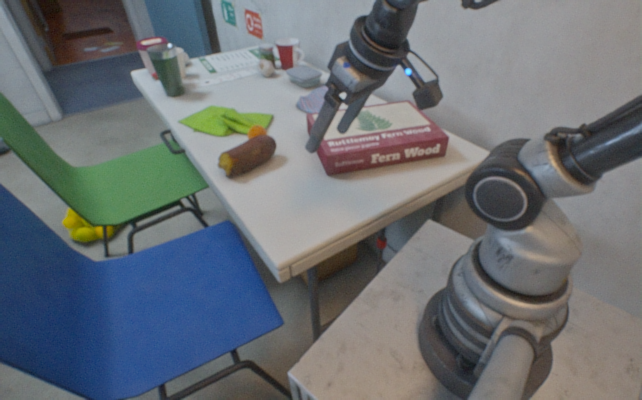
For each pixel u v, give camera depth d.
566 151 0.304
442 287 0.622
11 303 0.599
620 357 0.518
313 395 0.488
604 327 0.555
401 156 0.817
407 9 0.345
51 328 0.666
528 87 0.771
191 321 0.842
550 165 0.305
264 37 1.733
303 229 0.668
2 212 0.698
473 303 0.414
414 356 0.527
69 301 0.767
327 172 0.793
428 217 1.217
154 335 0.816
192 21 2.185
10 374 1.209
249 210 0.715
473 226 1.059
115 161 1.393
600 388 0.486
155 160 1.403
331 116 0.434
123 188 1.269
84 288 0.844
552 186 0.311
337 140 0.816
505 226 0.358
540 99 0.760
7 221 0.700
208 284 0.927
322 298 1.416
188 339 0.803
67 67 3.734
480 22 0.805
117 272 0.952
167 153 1.438
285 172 0.817
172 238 1.703
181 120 1.034
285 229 0.669
